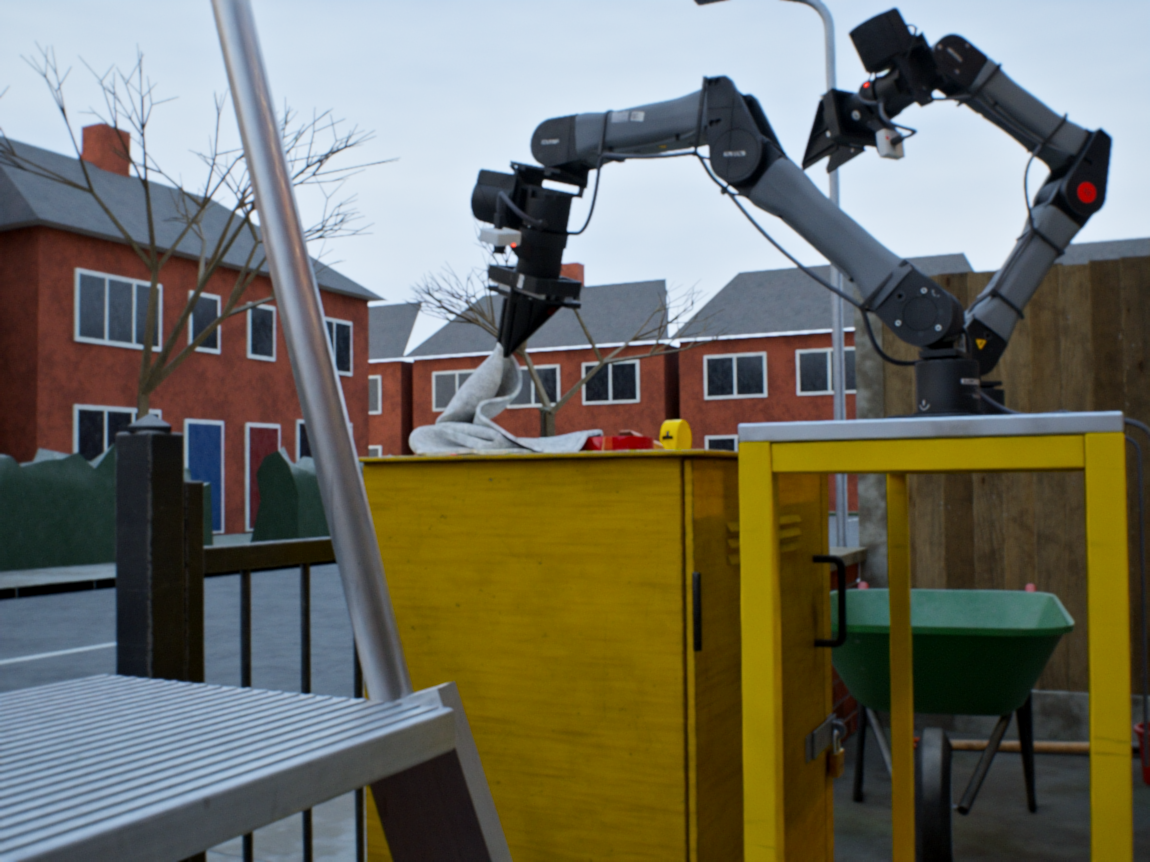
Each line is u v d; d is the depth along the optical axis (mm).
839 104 1581
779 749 993
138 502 1148
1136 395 3782
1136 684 3750
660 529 1195
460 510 1299
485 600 1282
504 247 1356
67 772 451
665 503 1194
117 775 447
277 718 552
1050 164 1553
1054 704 3850
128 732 523
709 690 1214
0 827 374
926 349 1168
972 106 1544
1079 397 3861
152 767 460
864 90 1535
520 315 1406
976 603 3200
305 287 638
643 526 1204
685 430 1780
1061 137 1516
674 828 1178
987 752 2607
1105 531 879
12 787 428
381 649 604
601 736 1216
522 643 1260
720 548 1260
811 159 1634
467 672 1289
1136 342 3788
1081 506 3847
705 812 1193
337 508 616
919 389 1135
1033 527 3916
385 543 1341
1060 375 3894
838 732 1702
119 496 1160
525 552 1262
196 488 1217
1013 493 3941
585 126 1333
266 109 656
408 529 1328
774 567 993
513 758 1261
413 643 1321
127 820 388
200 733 520
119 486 1160
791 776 1506
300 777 470
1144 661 1424
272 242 640
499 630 1273
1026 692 2600
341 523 615
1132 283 3798
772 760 980
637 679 1201
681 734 1178
